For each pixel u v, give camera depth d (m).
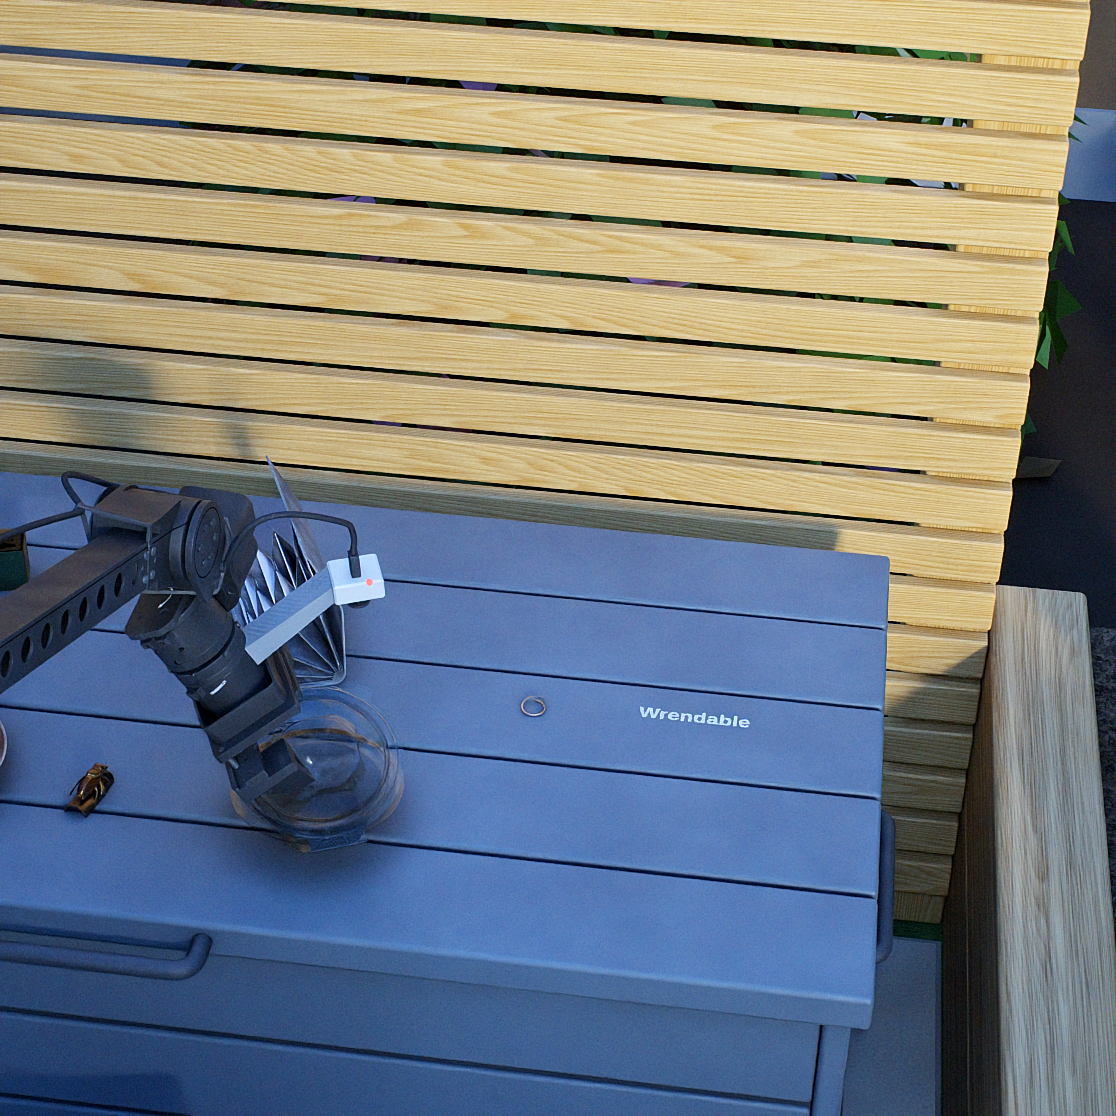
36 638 1.340
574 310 2.067
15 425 2.224
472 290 2.070
